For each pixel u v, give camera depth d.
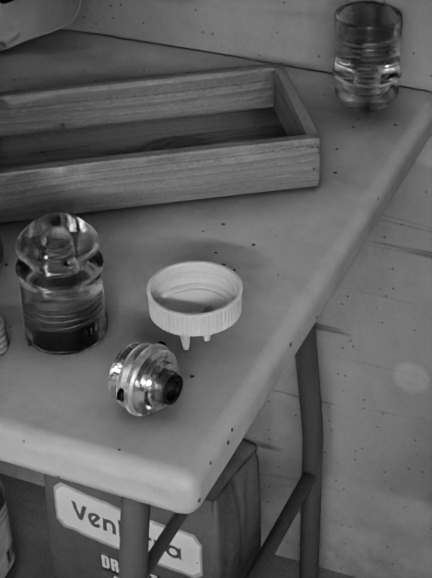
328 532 1.841
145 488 0.973
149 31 1.519
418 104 1.378
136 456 0.976
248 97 1.345
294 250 1.175
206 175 1.222
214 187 1.230
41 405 1.020
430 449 1.692
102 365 1.057
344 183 1.260
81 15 1.542
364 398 1.688
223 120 1.335
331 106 1.377
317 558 1.766
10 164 1.277
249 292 1.128
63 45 1.500
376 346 1.637
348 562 1.858
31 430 1.001
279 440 1.783
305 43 1.451
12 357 1.066
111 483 0.984
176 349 1.071
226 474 1.506
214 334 1.085
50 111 1.314
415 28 1.392
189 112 1.342
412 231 1.529
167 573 1.575
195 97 1.334
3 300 1.126
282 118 1.324
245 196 1.245
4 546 1.818
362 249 1.569
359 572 1.861
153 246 1.184
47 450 0.994
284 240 1.187
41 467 1.005
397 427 1.693
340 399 1.704
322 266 1.158
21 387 1.037
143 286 1.138
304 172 1.238
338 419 1.723
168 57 1.470
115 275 1.151
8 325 1.099
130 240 1.192
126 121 1.335
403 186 1.501
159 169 1.209
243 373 1.046
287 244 1.183
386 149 1.307
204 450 0.981
